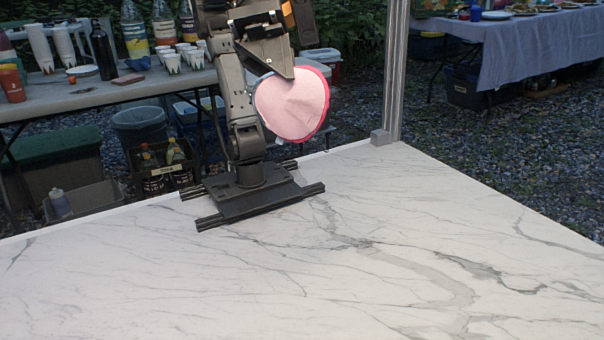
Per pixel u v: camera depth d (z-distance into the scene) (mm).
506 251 746
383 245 777
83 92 1654
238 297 677
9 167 2146
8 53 1827
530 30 2732
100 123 3471
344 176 1016
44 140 2381
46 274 750
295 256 761
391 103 1111
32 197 2161
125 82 1715
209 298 679
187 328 626
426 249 761
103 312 663
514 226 809
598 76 3953
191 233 839
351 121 3253
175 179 2185
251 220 869
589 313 616
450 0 2833
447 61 3208
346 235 809
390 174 1014
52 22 3605
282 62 539
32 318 658
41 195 2317
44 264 775
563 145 2621
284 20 557
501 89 3297
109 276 737
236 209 861
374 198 922
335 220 855
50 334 628
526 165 2499
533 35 2766
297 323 625
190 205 932
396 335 597
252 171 896
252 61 594
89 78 1846
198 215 895
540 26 2766
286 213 886
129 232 852
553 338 580
